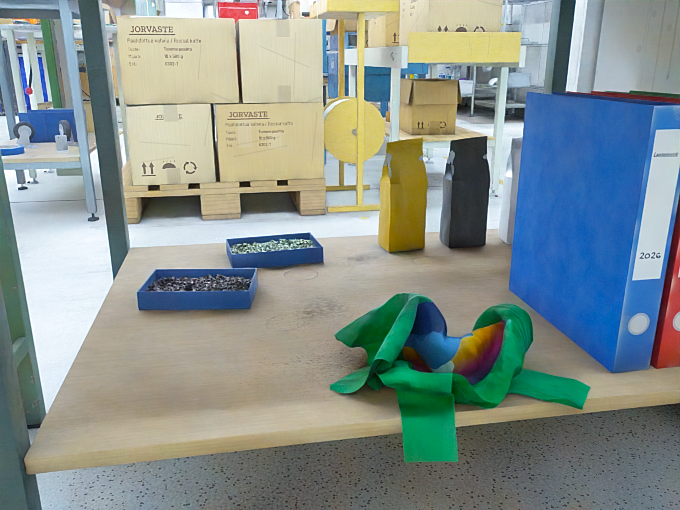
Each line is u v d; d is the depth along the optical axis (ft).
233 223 7.356
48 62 9.032
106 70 3.605
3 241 2.997
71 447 1.970
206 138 7.180
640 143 2.185
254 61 7.023
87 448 1.964
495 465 3.004
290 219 7.529
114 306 3.077
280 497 2.786
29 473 1.934
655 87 3.402
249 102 7.156
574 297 2.665
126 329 2.817
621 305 2.345
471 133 8.851
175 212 7.875
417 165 3.854
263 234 6.901
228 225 7.269
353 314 2.979
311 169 7.550
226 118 7.163
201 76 6.962
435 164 11.378
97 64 3.583
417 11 7.805
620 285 2.344
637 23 3.522
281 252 3.646
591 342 2.558
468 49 7.584
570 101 2.609
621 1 3.652
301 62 7.126
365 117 7.978
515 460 3.041
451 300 3.150
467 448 3.133
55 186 9.443
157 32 6.738
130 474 2.942
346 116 7.929
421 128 8.633
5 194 2.982
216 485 2.864
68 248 6.398
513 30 20.018
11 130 8.877
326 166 11.177
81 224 7.311
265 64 7.053
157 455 1.997
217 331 2.796
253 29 6.921
